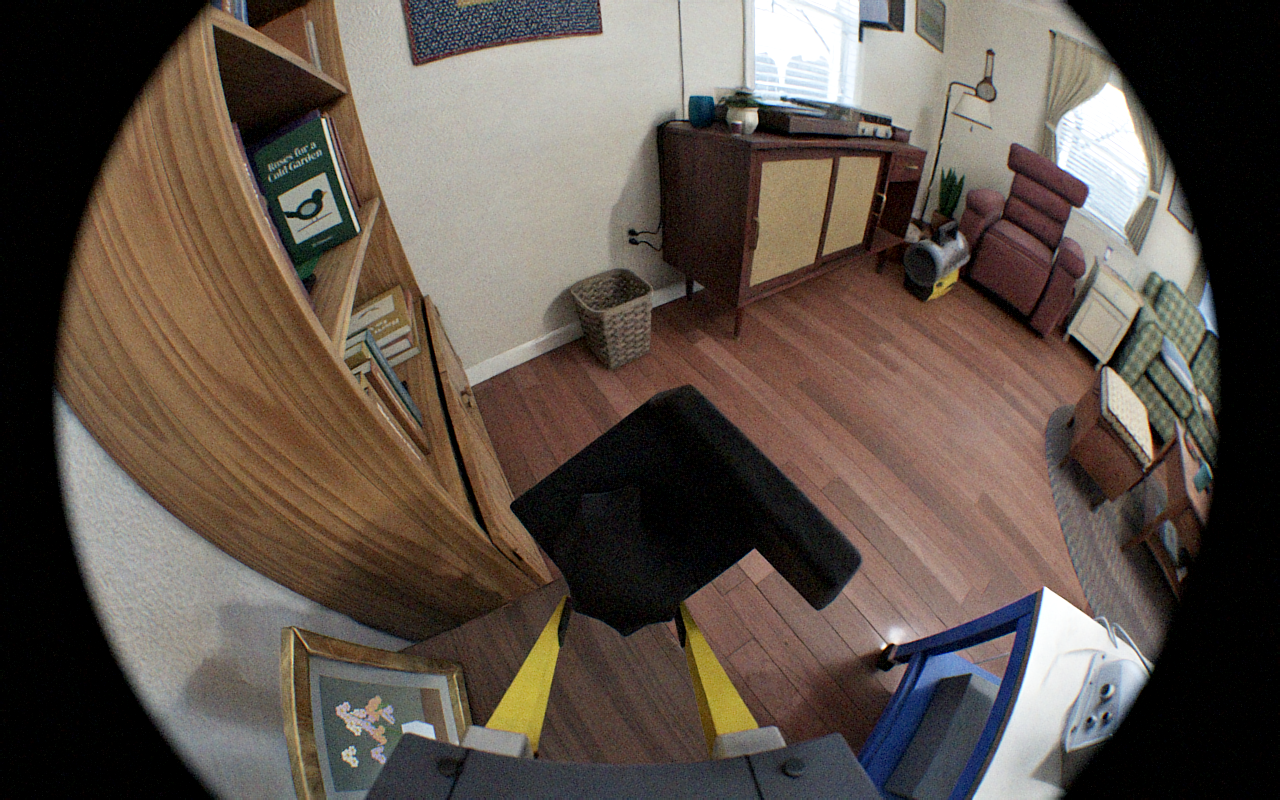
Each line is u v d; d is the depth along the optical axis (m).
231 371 0.165
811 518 0.082
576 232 1.222
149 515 0.128
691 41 0.900
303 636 0.128
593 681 0.247
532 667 0.114
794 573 0.110
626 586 0.134
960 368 1.264
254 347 0.171
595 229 1.253
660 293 1.601
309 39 0.304
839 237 1.344
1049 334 1.414
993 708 0.203
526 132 0.904
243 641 0.186
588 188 1.134
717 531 0.203
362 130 0.602
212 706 0.091
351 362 0.450
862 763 0.360
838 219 1.263
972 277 1.626
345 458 0.270
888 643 0.655
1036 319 1.326
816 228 1.192
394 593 0.426
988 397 1.138
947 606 0.675
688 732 0.213
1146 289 0.739
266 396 0.194
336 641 0.149
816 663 0.664
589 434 1.179
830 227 1.268
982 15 0.866
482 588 0.544
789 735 0.555
